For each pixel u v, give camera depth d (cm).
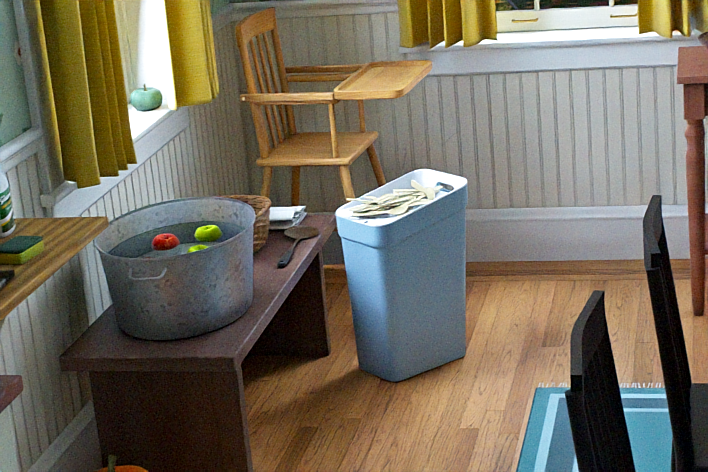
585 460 238.4
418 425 434.1
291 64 555.5
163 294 389.9
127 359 387.4
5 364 371.2
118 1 480.4
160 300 390.6
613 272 539.8
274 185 571.3
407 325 460.5
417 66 520.4
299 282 483.2
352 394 458.7
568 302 515.7
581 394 236.5
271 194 572.7
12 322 375.3
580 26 542.7
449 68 542.8
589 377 262.1
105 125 396.7
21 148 377.7
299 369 480.5
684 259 546.2
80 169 390.8
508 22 547.4
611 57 530.0
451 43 527.9
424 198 469.1
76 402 412.5
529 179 550.8
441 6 533.1
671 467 337.7
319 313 485.1
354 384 465.6
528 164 549.1
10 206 342.4
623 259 551.5
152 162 472.5
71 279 410.7
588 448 238.1
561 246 554.7
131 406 403.0
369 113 555.3
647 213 309.0
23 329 381.4
